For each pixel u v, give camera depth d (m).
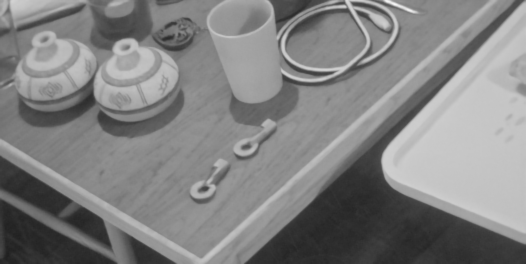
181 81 1.607
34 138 1.581
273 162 1.472
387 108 1.523
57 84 1.571
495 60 1.542
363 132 1.506
